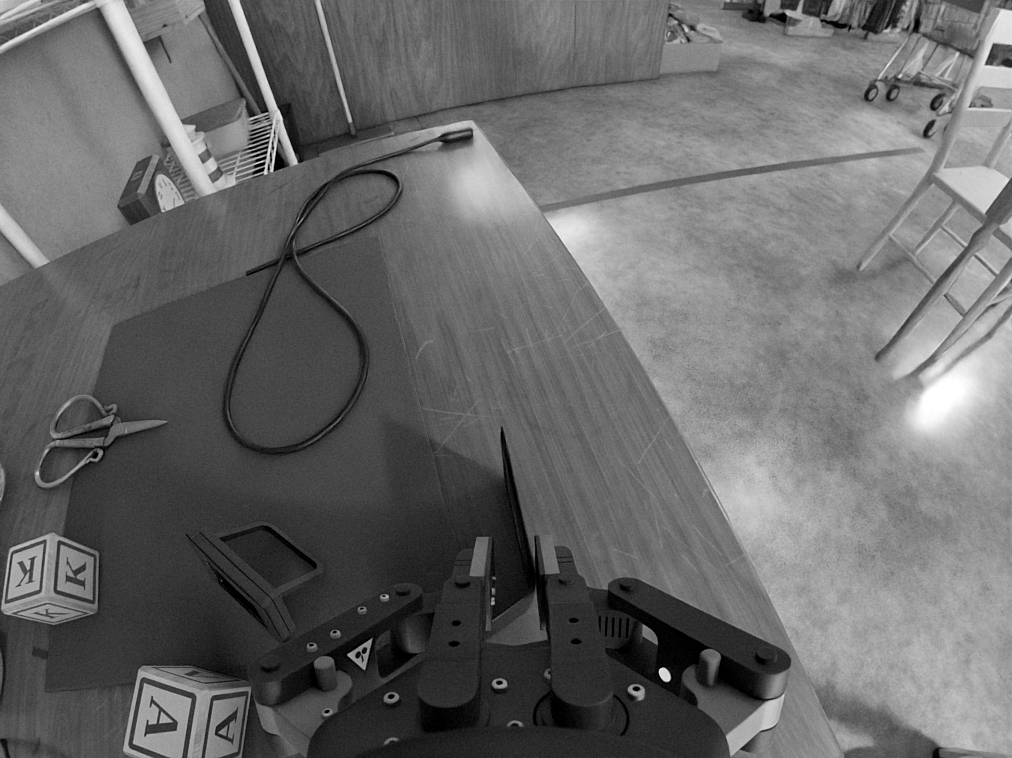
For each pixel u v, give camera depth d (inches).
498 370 11.05
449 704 2.85
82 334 13.85
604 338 11.32
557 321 11.79
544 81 89.26
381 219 15.33
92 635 7.63
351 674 4.09
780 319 48.24
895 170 67.44
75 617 7.71
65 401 11.97
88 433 10.99
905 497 33.89
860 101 87.80
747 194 63.50
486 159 17.16
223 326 12.90
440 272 13.34
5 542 9.11
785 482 37.00
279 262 14.09
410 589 5.13
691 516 8.45
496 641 7.50
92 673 7.13
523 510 8.95
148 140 37.75
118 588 8.29
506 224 14.44
